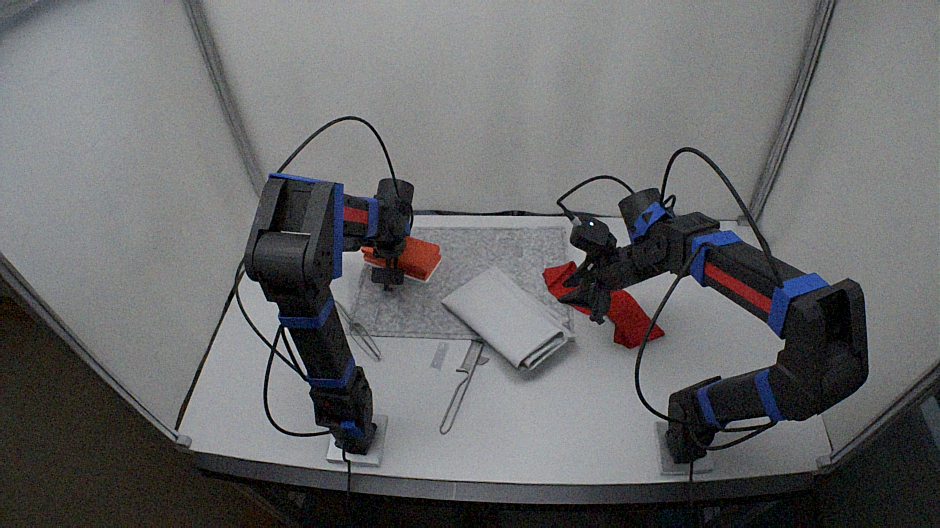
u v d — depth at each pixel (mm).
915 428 907
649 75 860
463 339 912
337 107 957
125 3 624
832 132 741
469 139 1000
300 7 807
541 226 1099
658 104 902
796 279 428
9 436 1536
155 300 769
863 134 653
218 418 817
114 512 1360
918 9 505
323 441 787
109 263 658
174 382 815
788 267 459
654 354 867
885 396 590
